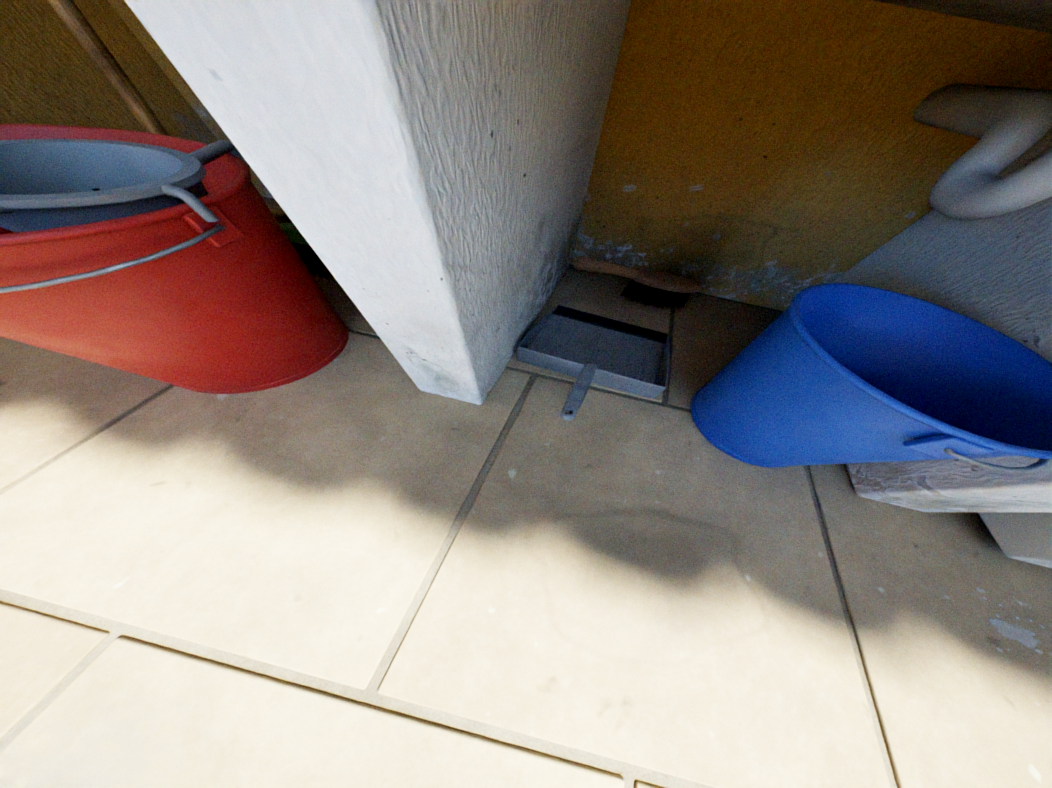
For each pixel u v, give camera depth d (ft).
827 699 0.848
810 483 1.316
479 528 1.021
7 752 0.628
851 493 1.298
